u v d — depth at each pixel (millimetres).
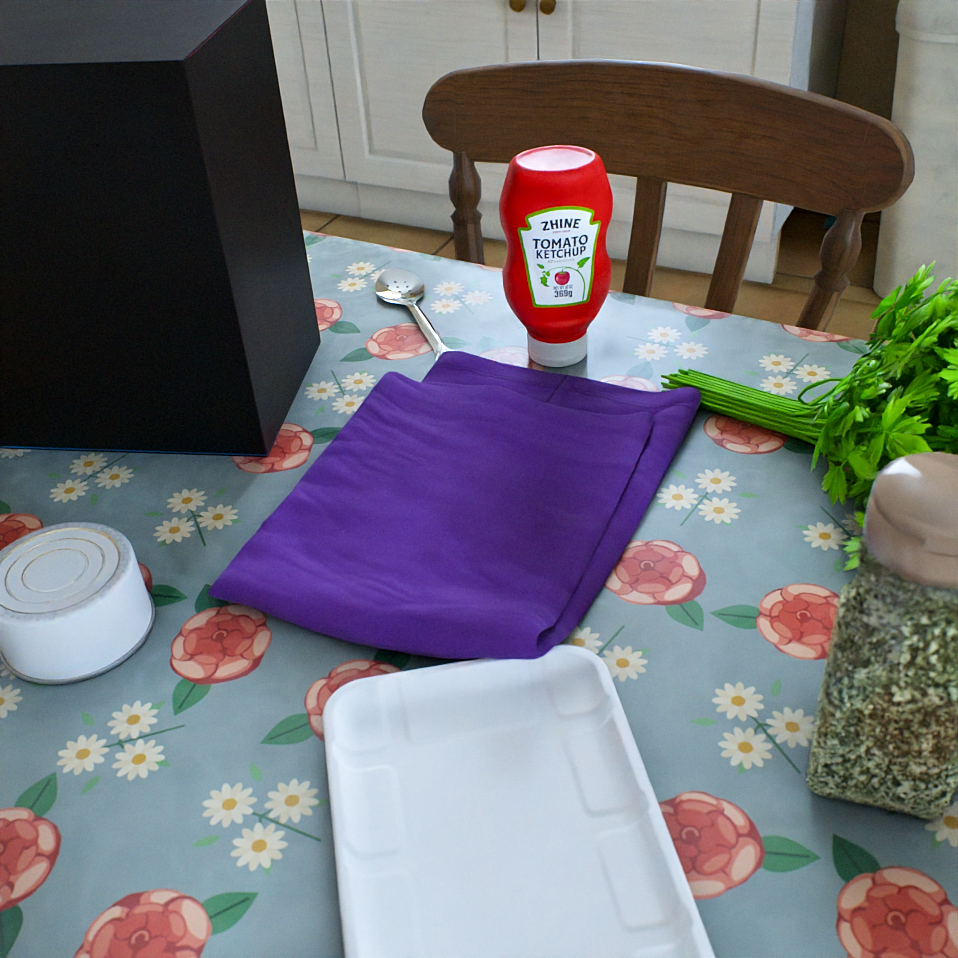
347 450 731
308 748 552
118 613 593
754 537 661
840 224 977
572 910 474
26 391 741
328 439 764
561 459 718
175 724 569
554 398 780
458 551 650
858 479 647
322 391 813
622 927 466
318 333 861
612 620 612
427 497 691
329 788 517
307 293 828
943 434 591
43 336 711
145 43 617
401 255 984
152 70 593
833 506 679
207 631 622
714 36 2162
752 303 2413
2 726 573
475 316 890
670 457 716
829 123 957
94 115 613
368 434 746
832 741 485
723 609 614
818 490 692
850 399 649
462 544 655
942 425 612
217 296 677
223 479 734
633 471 704
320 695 580
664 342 843
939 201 2200
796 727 547
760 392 754
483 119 1103
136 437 754
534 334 811
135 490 730
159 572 664
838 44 2553
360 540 664
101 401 739
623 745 527
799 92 968
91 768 549
